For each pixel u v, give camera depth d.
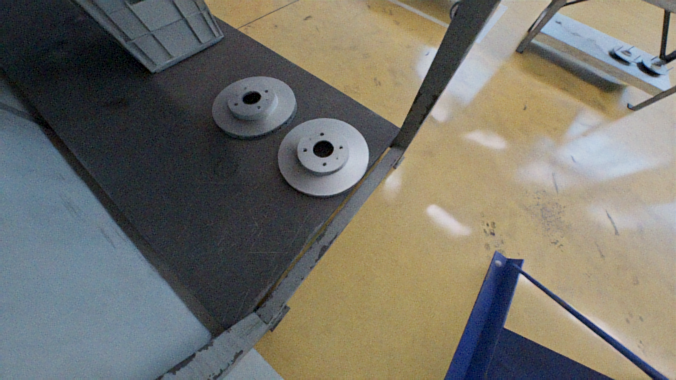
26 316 0.185
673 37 1.345
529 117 0.813
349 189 0.445
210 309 0.332
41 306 0.199
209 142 0.471
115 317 0.244
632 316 0.512
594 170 0.722
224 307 0.335
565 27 0.959
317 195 0.419
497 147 0.724
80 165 0.464
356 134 0.491
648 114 0.909
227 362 0.226
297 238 0.396
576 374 0.274
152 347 0.246
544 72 0.970
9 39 0.568
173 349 0.264
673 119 0.913
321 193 0.417
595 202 0.660
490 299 0.497
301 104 0.546
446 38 0.269
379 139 0.517
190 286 0.343
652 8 1.560
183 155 0.450
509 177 0.672
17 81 0.502
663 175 0.746
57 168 0.395
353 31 0.965
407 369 0.428
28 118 0.461
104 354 0.205
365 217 0.568
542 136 0.772
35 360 0.166
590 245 0.590
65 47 0.571
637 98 0.957
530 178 0.678
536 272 0.542
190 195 0.413
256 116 0.474
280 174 0.451
